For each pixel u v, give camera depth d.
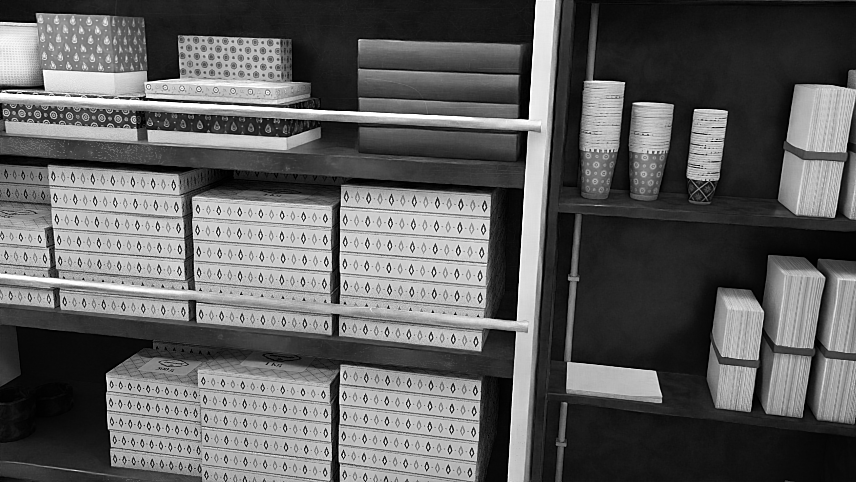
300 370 1.660
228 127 1.522
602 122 1.585
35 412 1.911
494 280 1.614
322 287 1.552
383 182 1.526
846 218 1.521
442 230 1.476
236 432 1.672
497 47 1.395
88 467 1.772
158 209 1.581
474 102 1.430
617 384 1.729
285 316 1.586
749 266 1.762
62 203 1.621
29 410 1.885
